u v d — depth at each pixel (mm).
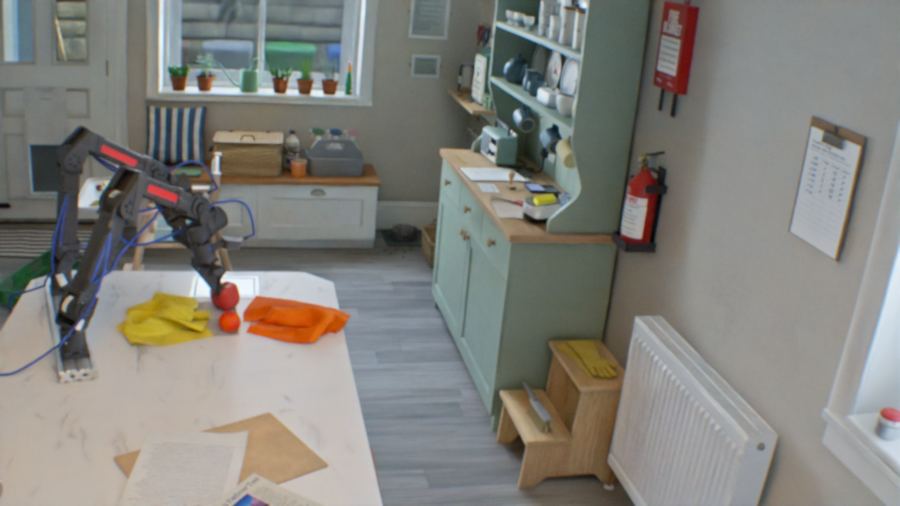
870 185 1914
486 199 3621
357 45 5549
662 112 2998
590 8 2992
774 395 2299
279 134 5317
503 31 4210
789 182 2246
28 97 5045
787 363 2243
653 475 2750
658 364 2727
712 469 2366
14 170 5203
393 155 5699
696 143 2758
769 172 2341
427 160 5760
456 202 4120
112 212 1905
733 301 2528
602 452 3178
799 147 2198
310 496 1567
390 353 4126
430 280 5051
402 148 5695
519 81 4073
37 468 1536
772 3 2303
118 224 1928
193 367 1985
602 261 3342
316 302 2405
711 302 2658
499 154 4138
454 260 4183
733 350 2521
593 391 3067
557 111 3508
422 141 5706
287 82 5402
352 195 5278
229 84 5469
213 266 2197
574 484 3215
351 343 4189
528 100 3698
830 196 2049
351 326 4370
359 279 4970
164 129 5182
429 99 5614
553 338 3420
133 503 1477
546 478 3240
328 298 2439
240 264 5023
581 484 3218
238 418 1797
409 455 3315
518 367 3435
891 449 1802
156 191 2012
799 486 2159
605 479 3230
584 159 3195
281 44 5455
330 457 1696
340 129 5562
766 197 2357
